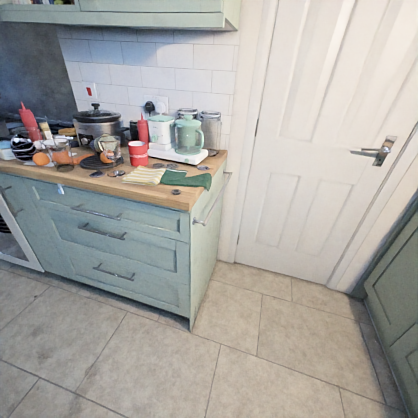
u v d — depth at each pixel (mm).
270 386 1030
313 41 891
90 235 1023
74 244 1092
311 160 1129
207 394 992
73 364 1066
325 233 1334
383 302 1183
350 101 963
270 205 1341
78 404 947
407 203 1088
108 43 1100
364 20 820
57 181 848
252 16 891
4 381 1004
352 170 1096
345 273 1416
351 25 836
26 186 962
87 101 1306
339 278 1451
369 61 880
